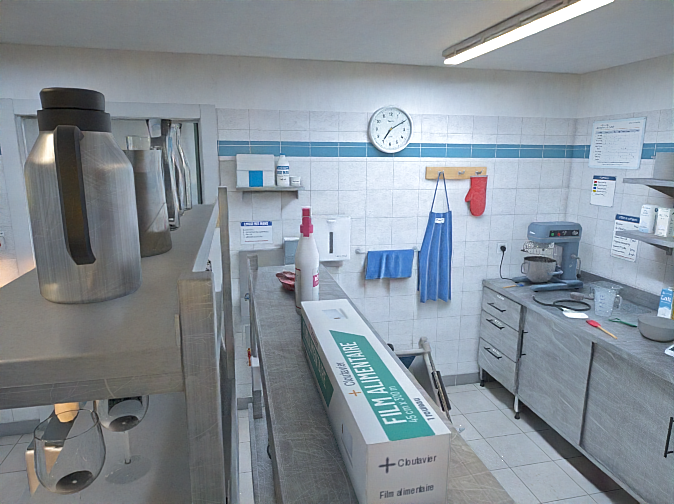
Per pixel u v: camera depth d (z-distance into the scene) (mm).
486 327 3584
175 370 406
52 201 484
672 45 2558
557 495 2566
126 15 2074
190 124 8391
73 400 423
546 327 2925
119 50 2756
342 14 2036
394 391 578
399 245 3421
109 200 508
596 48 2642
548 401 2936
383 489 489
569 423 2755
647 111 2929
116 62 2766
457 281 3592
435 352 3680
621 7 1913
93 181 493
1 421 3043
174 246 836
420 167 3332
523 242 3653
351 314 856
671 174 2514
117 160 516
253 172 2957
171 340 416
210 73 2894
